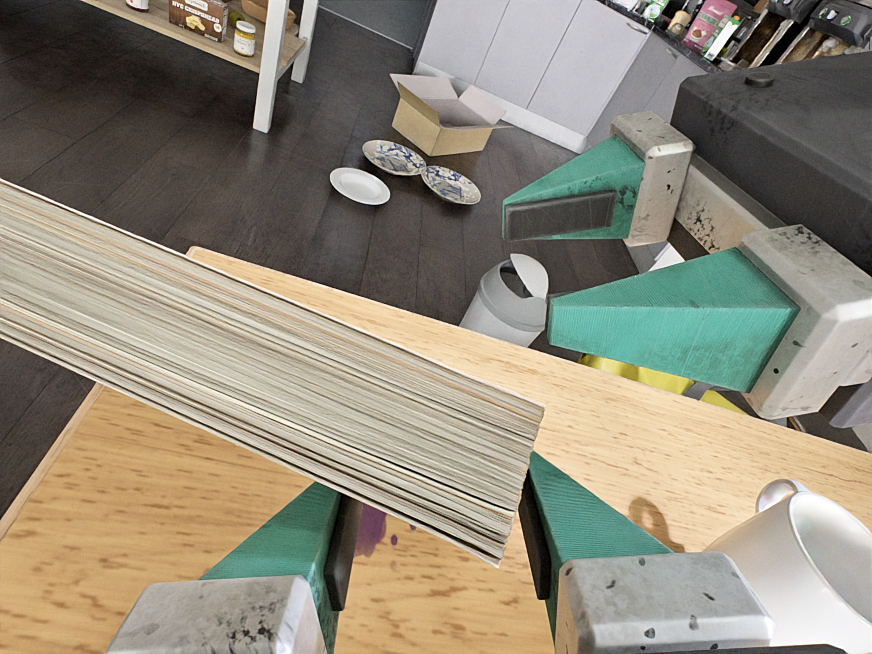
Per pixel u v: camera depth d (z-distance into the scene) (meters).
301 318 0.071
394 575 0.239
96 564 0.196
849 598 0.255
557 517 0.076
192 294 0.072
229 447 0.250
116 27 2.094
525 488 0.088
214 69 2.182
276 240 1.530
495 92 3.188
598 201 0.114
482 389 0.068
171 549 0.209
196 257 0.334
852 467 0.485
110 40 1.995
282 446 0.067
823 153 0.085
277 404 0.068
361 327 0.349
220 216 1.504
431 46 3.003
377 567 0.238
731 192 0.104
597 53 3.020
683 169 0.112
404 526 0.258
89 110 1.615
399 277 1.648
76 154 1.444
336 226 1.711
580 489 0.083
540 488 0.084
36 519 0.198
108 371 0.069
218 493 0.233
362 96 2.656
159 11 1.801
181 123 1.777
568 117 3.296
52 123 1.497
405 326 0.369
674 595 0.058
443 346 0.370
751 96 0.107
